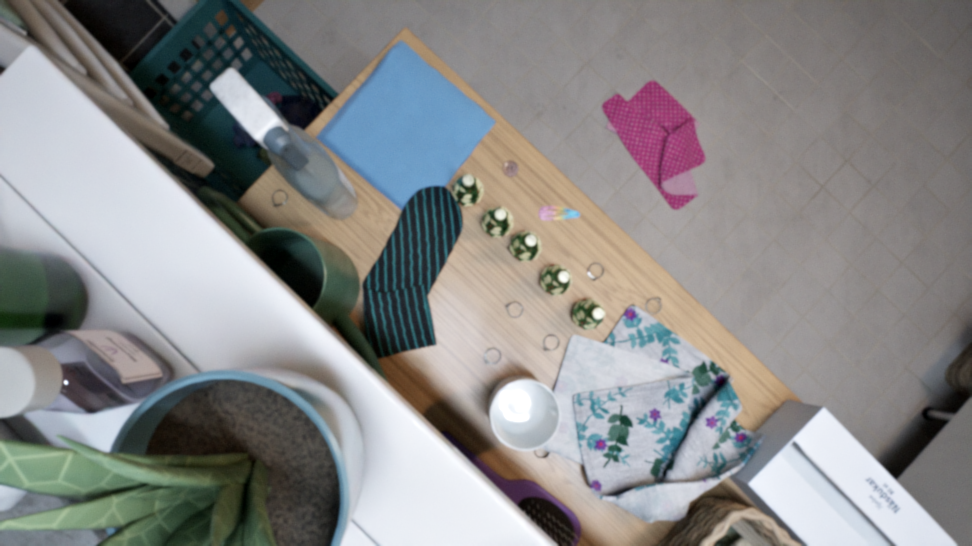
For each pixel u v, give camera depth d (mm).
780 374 1359
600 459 593
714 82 1373
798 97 1372
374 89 611
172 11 1182
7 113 342
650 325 607
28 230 341
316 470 248
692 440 573
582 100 1372
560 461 608
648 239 1365
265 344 339
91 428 338
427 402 610
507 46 1375
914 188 1367
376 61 617
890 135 1370
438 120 610
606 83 1373
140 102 607
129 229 341
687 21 1376
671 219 1366
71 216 341
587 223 613
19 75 343
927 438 1355
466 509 337
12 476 166
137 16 1136
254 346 339
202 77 1374
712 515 560
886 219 1366
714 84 1373
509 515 337
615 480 591
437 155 611
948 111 1371
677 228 1366
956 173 1368
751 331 1361
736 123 1371
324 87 1121
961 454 1127
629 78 1373
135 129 546
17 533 263
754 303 1362
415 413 345
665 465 591
